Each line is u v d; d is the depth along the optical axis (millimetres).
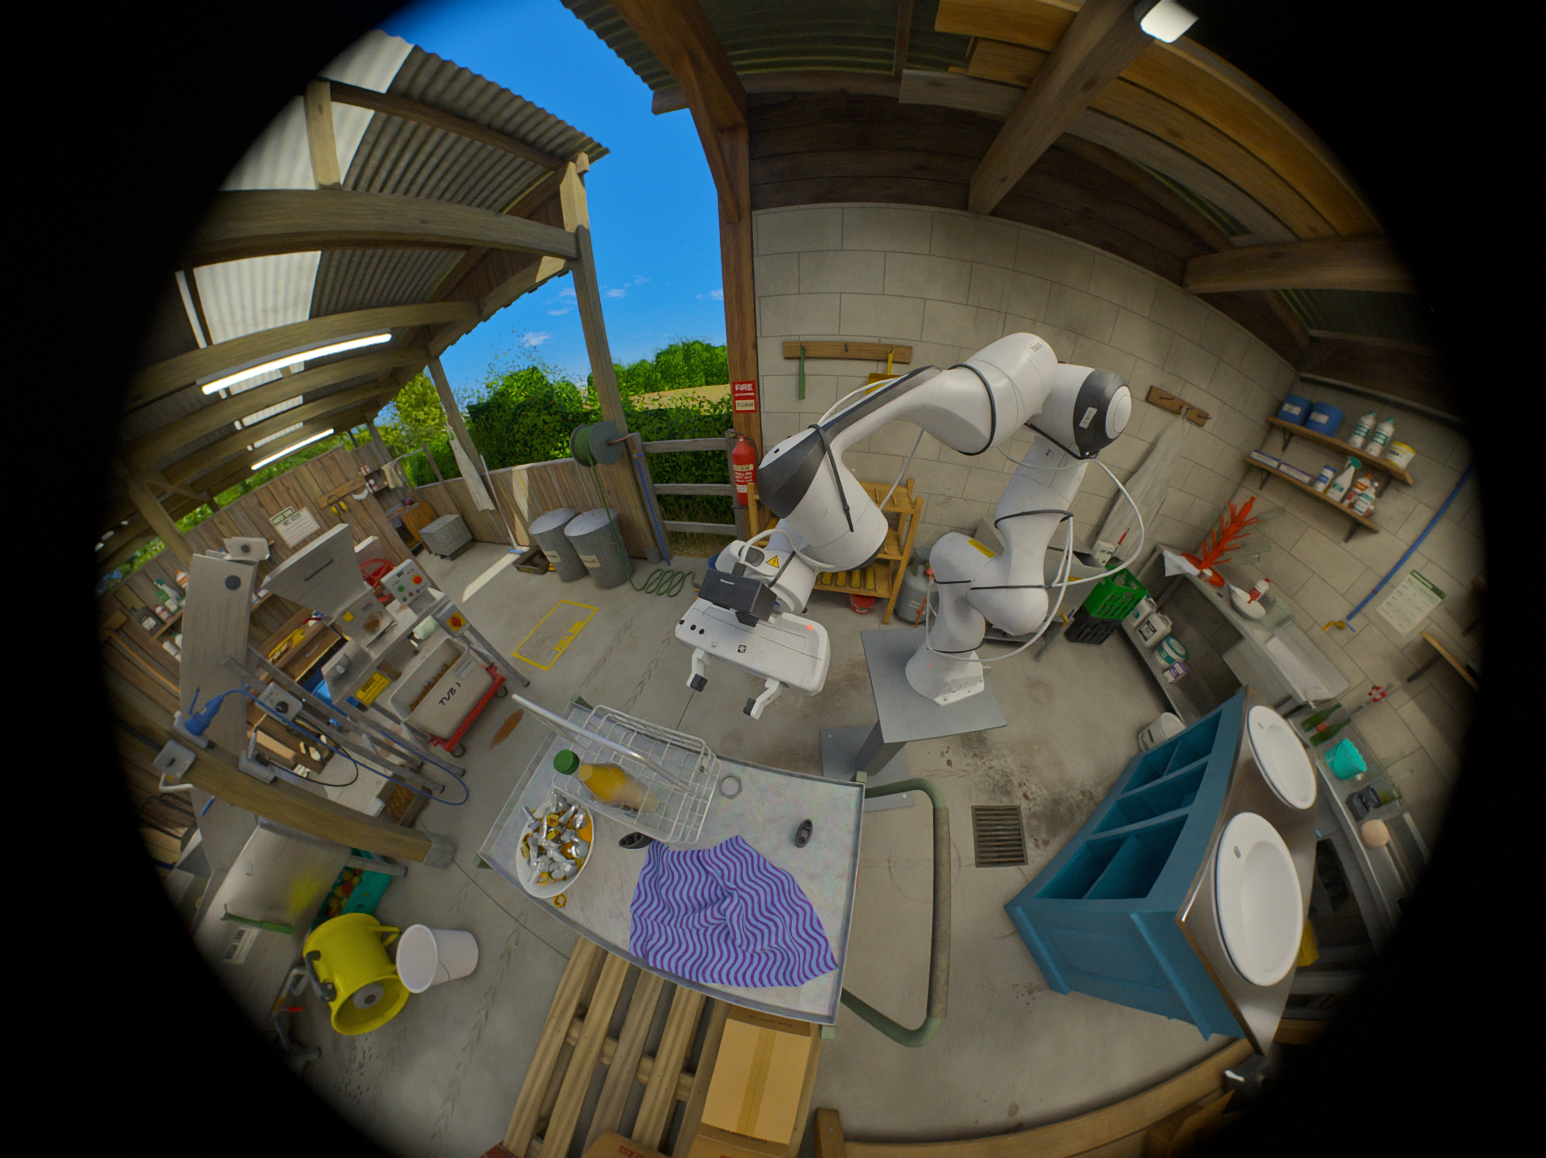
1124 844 567
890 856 983
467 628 1134
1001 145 339
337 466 962
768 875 397
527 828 372
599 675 1719
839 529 304
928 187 679
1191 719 990
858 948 704
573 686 1637
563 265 1087
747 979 266
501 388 2508
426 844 620
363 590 687
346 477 1062
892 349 1178
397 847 488
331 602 532
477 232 501
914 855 974
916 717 615
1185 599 1393
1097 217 498
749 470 1745
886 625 2064
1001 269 844
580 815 394
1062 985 384
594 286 1226
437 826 799
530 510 2617
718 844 449
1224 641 1010
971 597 467
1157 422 980
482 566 2802
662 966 265
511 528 2909
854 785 532
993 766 1239
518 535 2967
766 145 639
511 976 430
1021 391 235
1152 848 492
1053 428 291
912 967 622
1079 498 1460
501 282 1160
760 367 1452
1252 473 771
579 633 1999
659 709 1562
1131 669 1550
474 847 796
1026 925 606
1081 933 409
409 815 743
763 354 1400
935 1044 373
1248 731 391
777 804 513
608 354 1557
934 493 1740
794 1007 232
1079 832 867
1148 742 1056
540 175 667
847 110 476
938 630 571
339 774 718
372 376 1551
